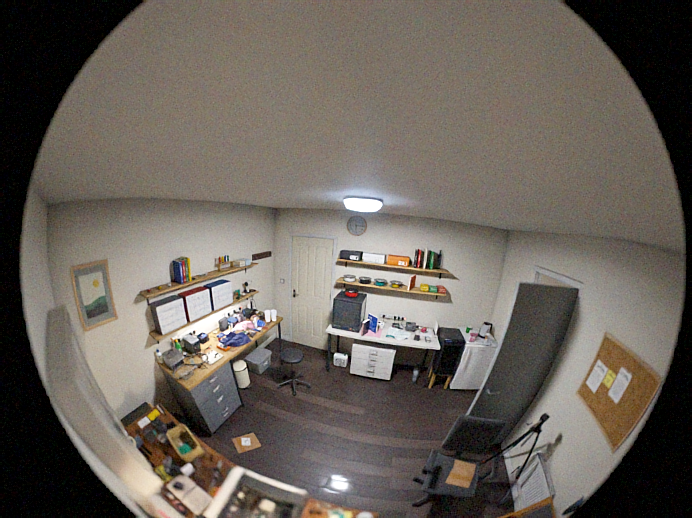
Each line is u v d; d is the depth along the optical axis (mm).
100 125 102
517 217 1185
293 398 2330
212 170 672
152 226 1301
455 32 91
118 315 936
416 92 219
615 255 611
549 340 1170
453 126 295
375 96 246
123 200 929
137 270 1174
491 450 1341
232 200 1994
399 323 3206
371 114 305
